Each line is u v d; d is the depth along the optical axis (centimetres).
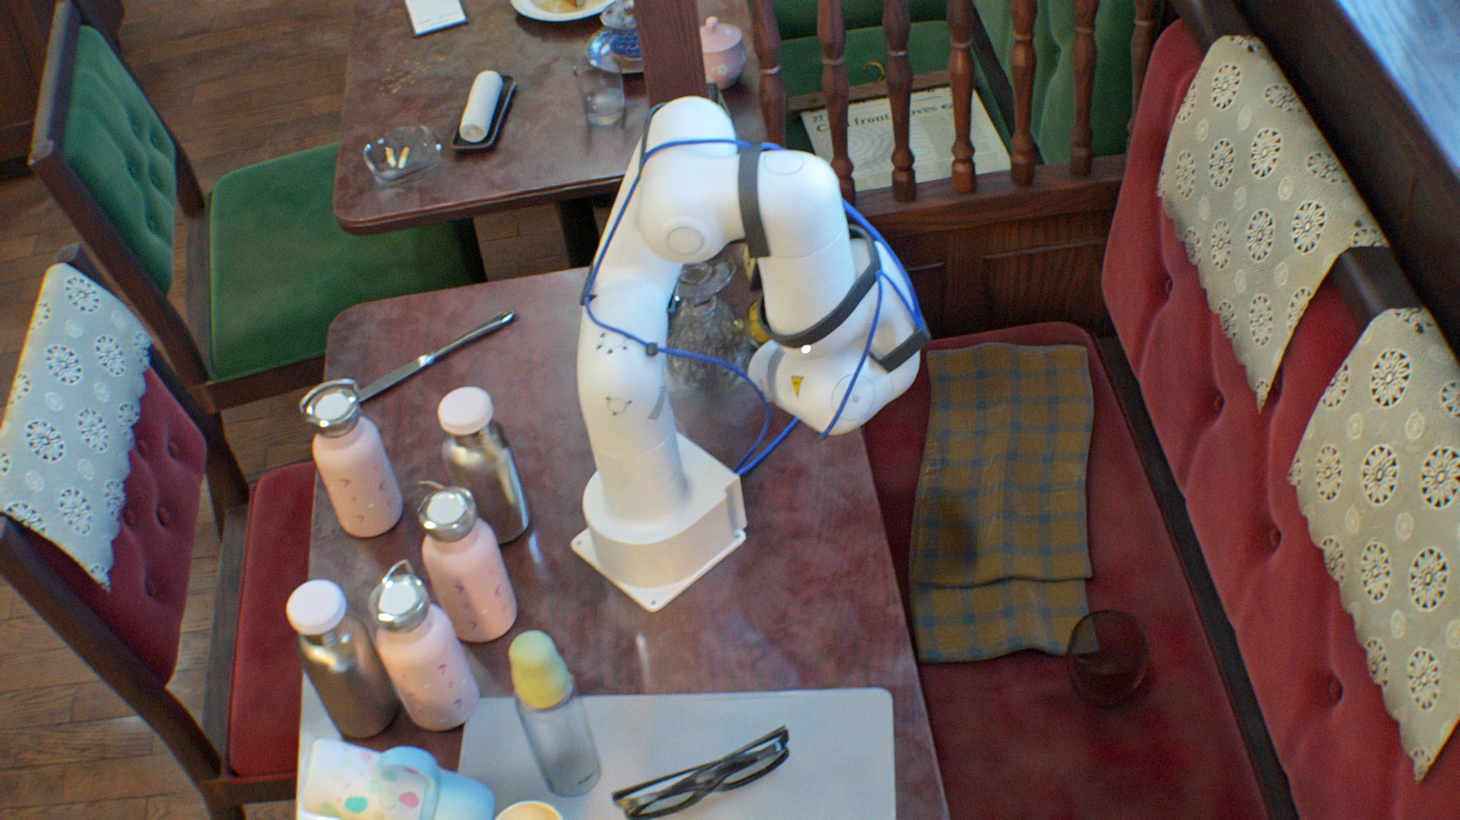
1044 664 180.4
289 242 246.9
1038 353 212.2
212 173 333.0
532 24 240.4
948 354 213.1
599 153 216.0
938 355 213.2
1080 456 199.4
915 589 188.5
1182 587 187.7
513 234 308.1
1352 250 147.9
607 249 147.2
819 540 167.4
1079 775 169.9
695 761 150.1
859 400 149.1
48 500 163.8
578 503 173.7
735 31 220.6
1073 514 193.2
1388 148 149.7
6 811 225.4
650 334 150.8
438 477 178.0
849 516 169.2
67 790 227.7
